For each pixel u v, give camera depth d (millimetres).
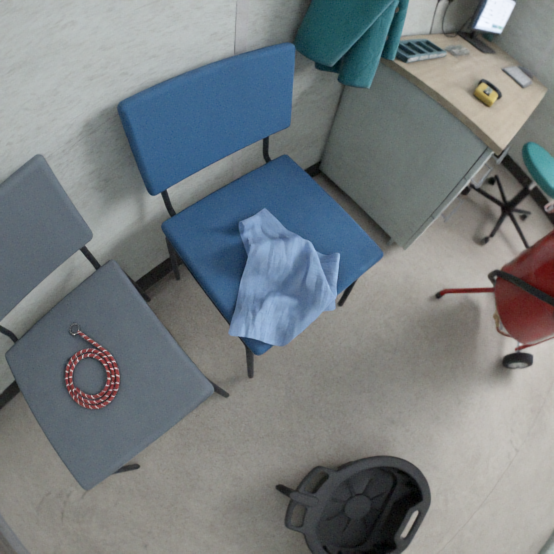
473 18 810
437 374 1168
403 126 913
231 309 730
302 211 846
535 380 1181
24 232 480
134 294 721
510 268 977
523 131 1443
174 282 1216
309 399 1099
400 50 790
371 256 815
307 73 822
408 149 959
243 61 556
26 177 416
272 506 935
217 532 874
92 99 463
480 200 1562
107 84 461
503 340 1249
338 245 818
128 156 651
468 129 725
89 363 646
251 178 873
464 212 1506
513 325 940
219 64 536
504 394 1148
